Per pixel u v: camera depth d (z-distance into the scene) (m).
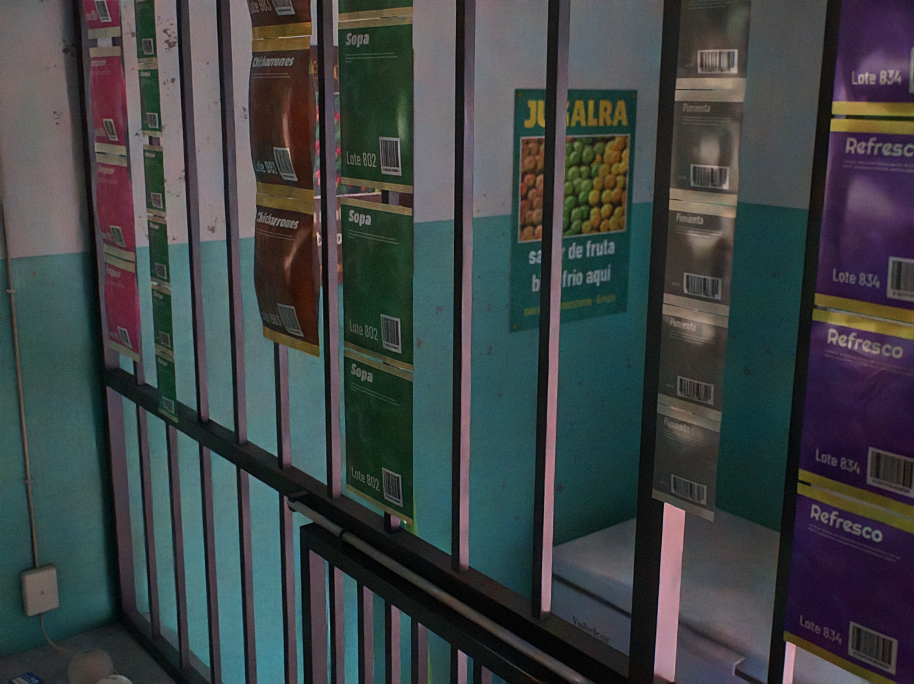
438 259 2.027
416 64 1.909
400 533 1.036
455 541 0.949
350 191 1.870
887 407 0.537
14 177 1.511
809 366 0.574
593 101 2.204
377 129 0.865
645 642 0.764
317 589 1.124
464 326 0.900
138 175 1.625
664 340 0.653
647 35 2.269
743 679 1.853
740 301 2.432
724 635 1.878
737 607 1.976
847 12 0.528
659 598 0.749
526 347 2.223
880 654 0.562
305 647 1.146
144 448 1.564
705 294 0.622
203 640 1.858
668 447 0.661
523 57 2.064
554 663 0.820
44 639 1.673
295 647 1.263
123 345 1.423
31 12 1.484
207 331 1.750
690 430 0.646
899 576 0.547
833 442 0.566
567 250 2.240
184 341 1.728
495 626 0.876
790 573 0.604
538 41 2.080
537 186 2.150
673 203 0.633
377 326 0.908
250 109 1.005
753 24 2.303
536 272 2.195
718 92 0.596
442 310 2.059
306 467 1.928
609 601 2.096
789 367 2.351
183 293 1.710
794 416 0.643
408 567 1.006
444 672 2.253
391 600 0.988
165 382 1.312
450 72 1.960
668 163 0.686
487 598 0.911
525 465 2.286
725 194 0.602
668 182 0.688
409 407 0.892
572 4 2.117
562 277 2.246
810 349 0.572
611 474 2.476
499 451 2.229
